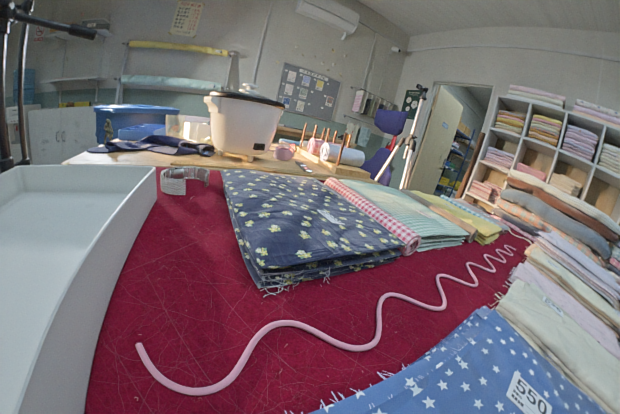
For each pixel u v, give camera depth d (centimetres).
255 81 210.9
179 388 6.8
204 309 11.9
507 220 67.1
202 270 15.1
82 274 6.8
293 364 10.1
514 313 12.6
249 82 208.9
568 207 42.1
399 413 5.3
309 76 230.0
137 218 15.8
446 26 180.5
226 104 42.4
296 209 22.7
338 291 16.7
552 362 7.8
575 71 68.8
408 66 260.5
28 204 12.0
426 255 26.3
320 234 18.9
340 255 17.1
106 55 125.3
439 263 24.9
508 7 90.1
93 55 117.1
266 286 15.1
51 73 96.7
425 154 276.2
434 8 156.1
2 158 12.7
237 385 8.2
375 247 20.1
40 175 13.7
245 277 15.8
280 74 217.3
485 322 10.4
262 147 51.1
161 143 52.9
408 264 23.1
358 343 12.2
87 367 5.2
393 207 33.5
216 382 8.0
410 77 260.3
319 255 16.3
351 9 200.6
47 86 100.3
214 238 19.3
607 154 52.8
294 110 244.8
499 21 116.9
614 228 24.3
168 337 9.3
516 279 21.2
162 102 179.9
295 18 187.7
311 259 15.7
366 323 14.0
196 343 9.6
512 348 7.9
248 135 46.9
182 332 9.9
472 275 23.0
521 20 93.8
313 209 25.0
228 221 23.0
